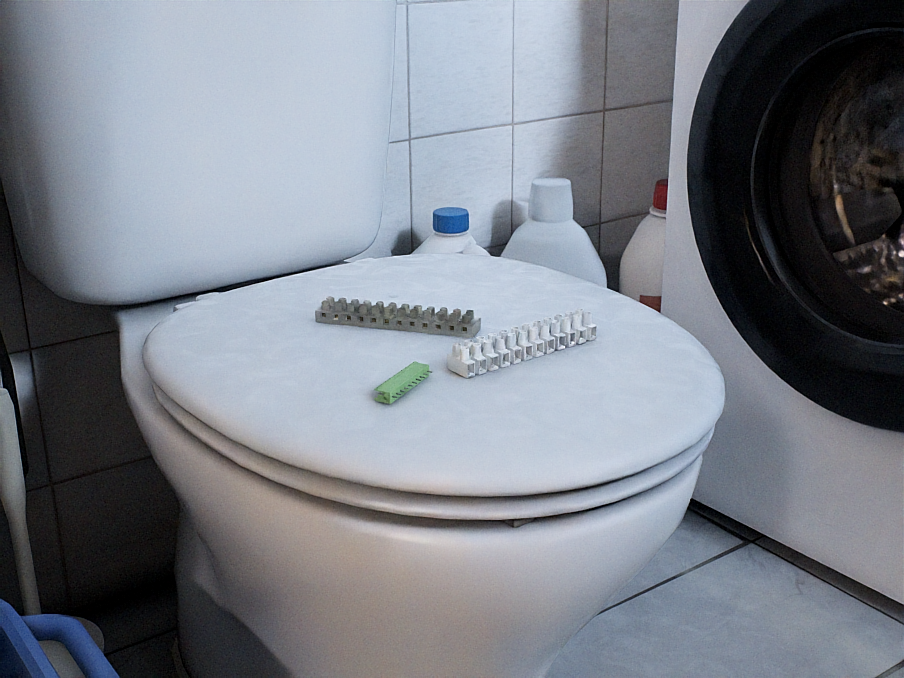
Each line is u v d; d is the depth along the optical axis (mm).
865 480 1218
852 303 1233
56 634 738
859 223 1370
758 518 1353
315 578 732
